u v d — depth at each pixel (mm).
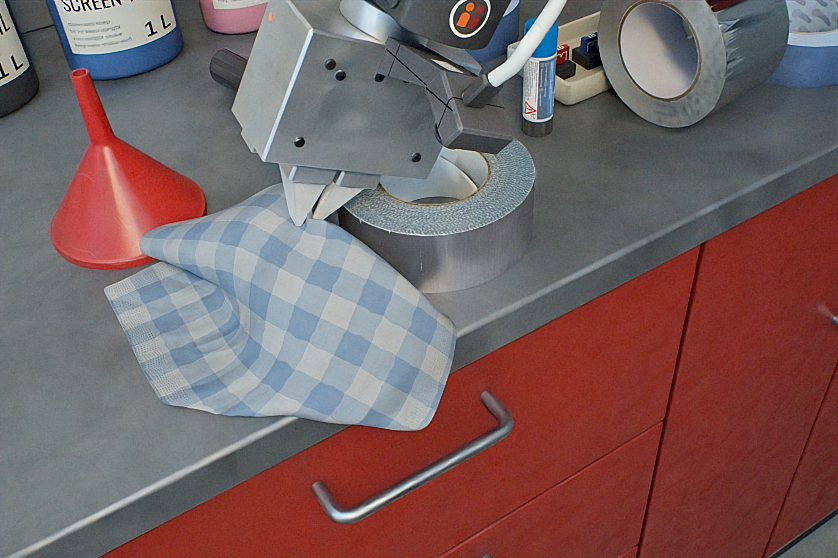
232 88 781
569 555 905
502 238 585
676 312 741
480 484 722
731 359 854
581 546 909
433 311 551
